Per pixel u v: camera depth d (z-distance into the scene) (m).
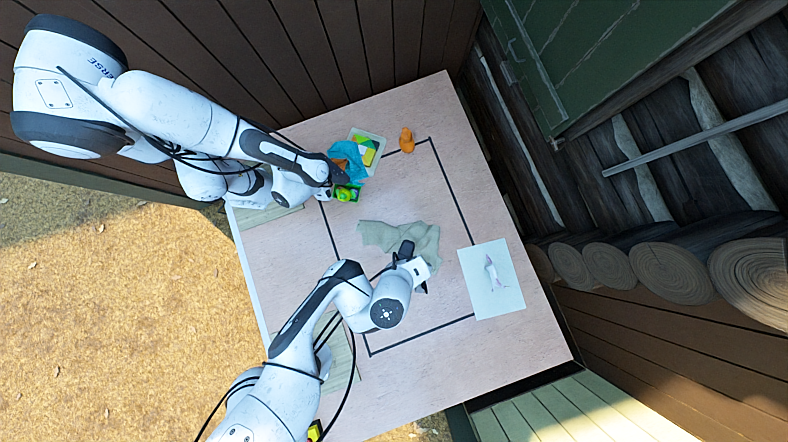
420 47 1.152
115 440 1.695
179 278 1.814
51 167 1.034
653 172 0.688
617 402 1.215
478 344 0.964
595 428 1.128
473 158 1.058
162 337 1.771
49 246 1.877
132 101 0.385
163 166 1.296
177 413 1.706
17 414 1.734
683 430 0.995
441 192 1.043
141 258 1.847
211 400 1.710
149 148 0.550
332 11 0.846
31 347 1.788
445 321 0.978
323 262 1.020
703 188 0.590
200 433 0.488
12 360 1.780
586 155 0.818
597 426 1.147
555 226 1.164
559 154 1.001
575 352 1.546
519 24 0.831
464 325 0.974
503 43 0.954
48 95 0.354
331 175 0.868
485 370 0.952
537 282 0.987
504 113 1.244
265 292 1.011
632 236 0.694
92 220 1.894
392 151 1.071
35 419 1.727
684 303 0.548
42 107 0.352
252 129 0.523
